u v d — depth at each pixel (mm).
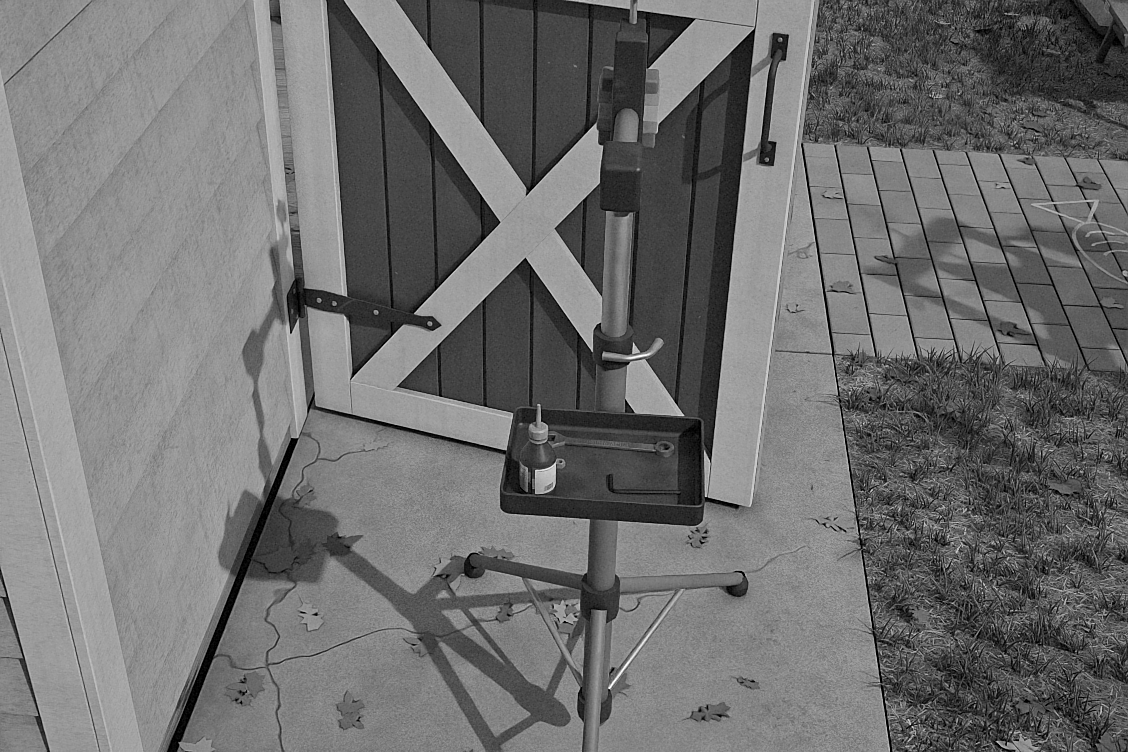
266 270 2736
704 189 2523
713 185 2513
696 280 2628
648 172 2543
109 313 1938
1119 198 4093
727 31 2335
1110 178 4195
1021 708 2433
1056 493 2942
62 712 1981
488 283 2769
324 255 2869
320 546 2747
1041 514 2882
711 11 2326
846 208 4030
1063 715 2430
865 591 2675
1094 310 3556
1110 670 2522
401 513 2836
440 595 2641
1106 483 2974
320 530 2787
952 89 4743
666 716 2405
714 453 2801
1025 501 2900
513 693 2441
